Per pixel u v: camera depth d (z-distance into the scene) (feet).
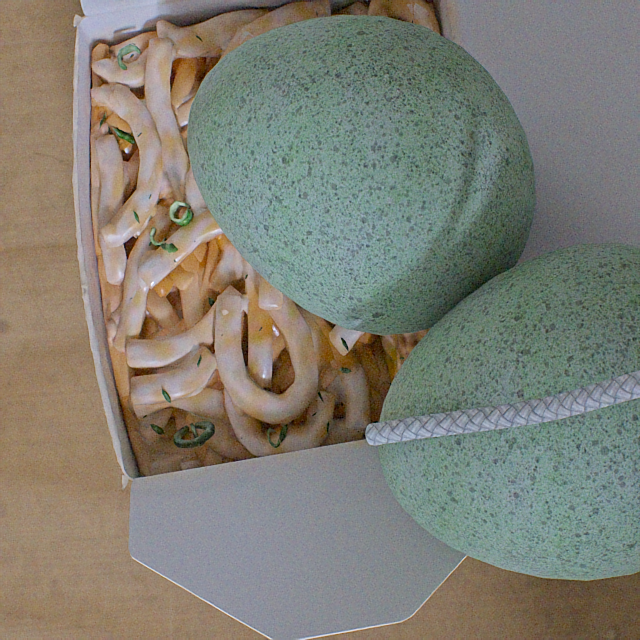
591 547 0.989
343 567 1.104
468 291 1.075
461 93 1.052
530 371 0.974
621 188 1.158
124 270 1.234
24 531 1.537
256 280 1.220
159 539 1.129
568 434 0.962
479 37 1.222
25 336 1.576
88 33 1.266
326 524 1.126
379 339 1.247
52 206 1.604
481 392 0.986
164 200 1.253
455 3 1.235
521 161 1.074
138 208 1.236
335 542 1.117
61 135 1.619
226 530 1.130
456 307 1.049
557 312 0.983
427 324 1.099
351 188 1.033
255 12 1.268
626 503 0.968
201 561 1.115
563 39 1.193
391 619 1.074
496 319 1.002
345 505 1.134
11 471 1.549
